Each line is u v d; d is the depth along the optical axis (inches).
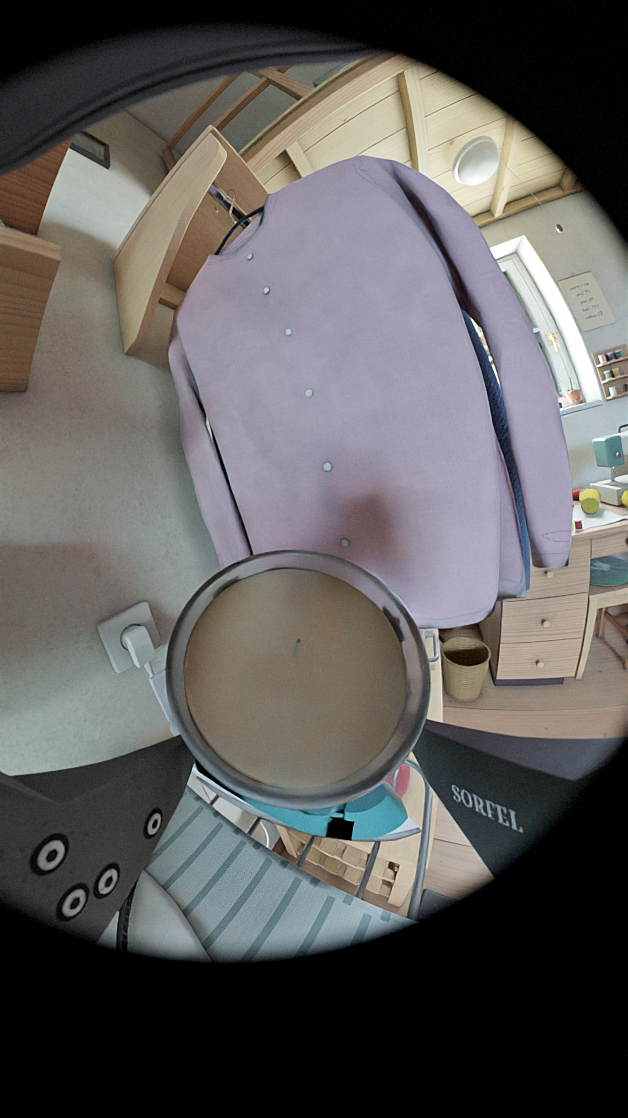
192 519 17.42
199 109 19.49
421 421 7.48
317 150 17.02
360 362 8.61
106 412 13.84
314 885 2.51
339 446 9.85
